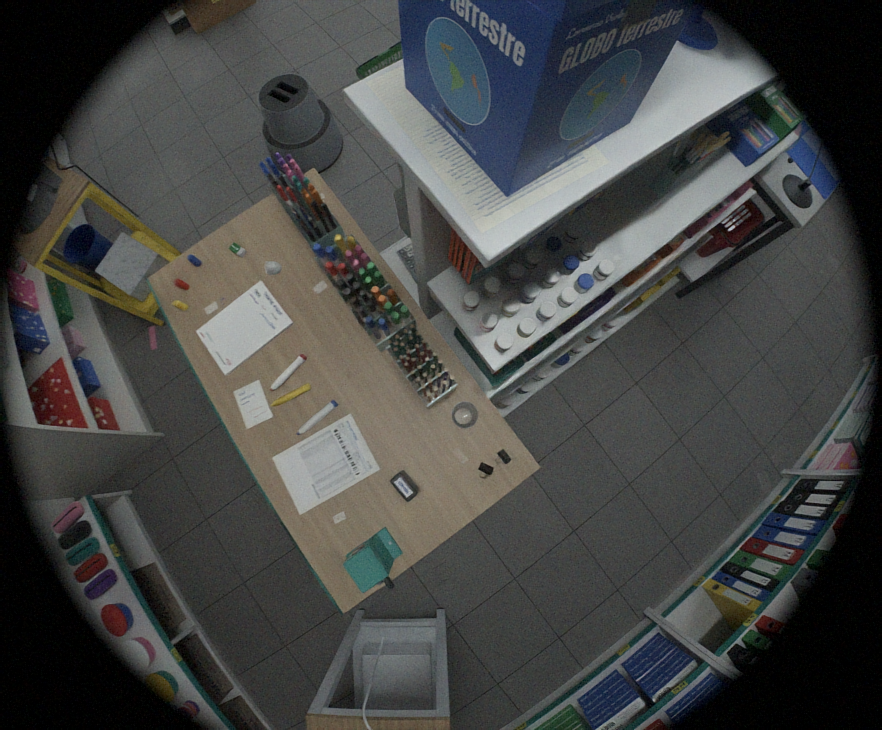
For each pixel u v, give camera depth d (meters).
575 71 0.325
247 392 0.912
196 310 0.958
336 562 0.831
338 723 0.875
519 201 0.478
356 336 0.942
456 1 0.321
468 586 1.632
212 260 0.987
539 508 1.702
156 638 1.299
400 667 1.339
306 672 1.545
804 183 1.109
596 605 1.608
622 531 1.677
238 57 2.287
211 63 2.283
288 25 2.348
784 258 1.974
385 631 1.457
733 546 1.550
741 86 0.533
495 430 0.894
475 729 1.490
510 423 1.783
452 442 0.888
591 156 0.493
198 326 0.948
